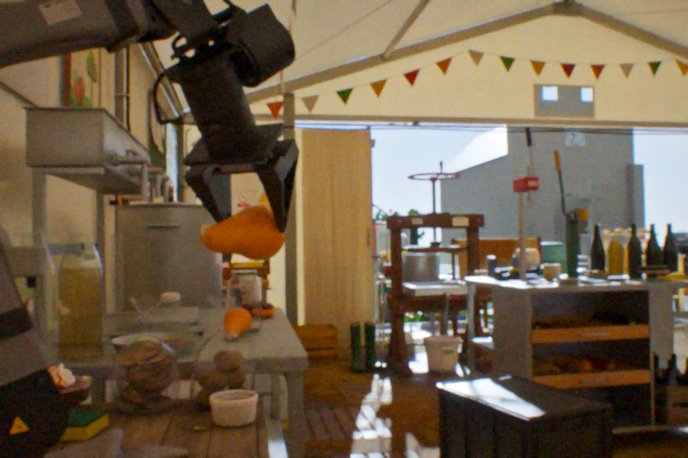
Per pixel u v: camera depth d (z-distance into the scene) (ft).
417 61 20.578
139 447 2.675
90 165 4.531
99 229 6.373
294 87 19.552
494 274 11.632
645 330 9.754
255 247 2.322
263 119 19.598
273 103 18.995
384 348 19.825
